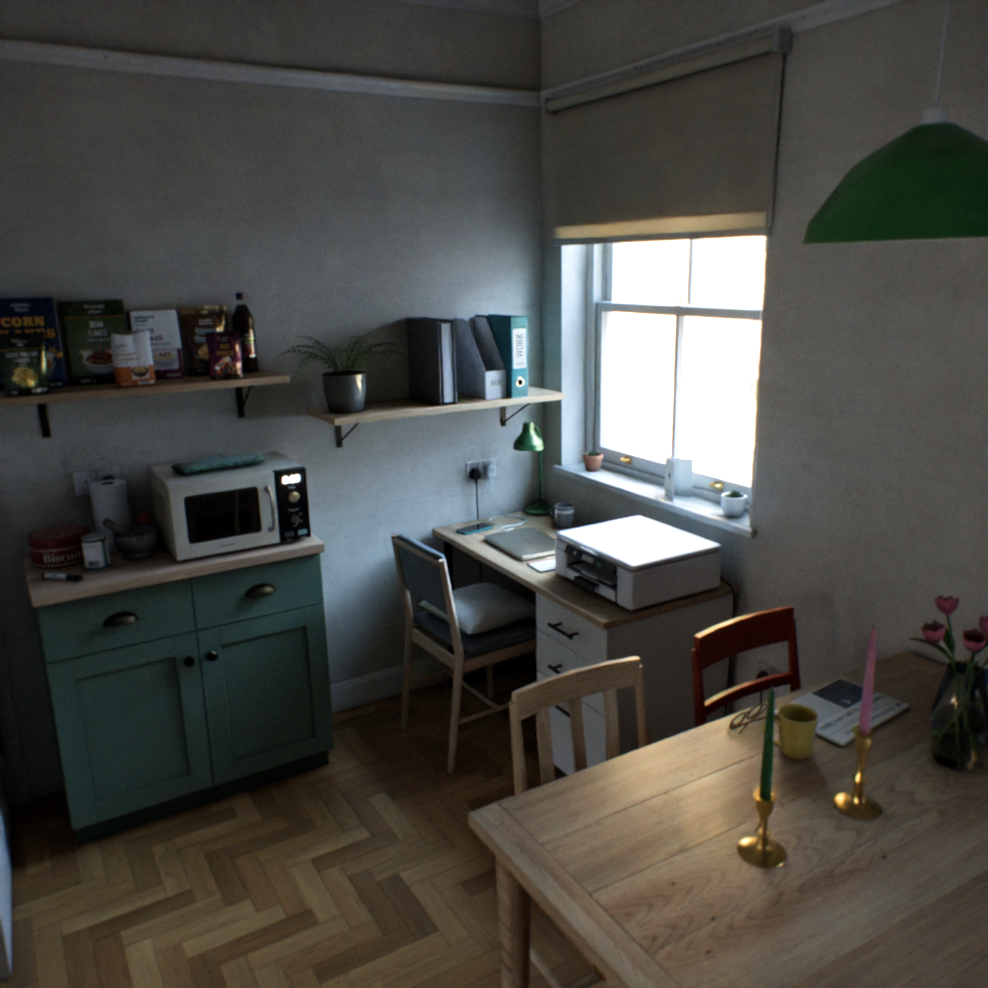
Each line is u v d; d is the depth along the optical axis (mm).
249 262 3143
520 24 3481
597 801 1814
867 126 2364
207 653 2930
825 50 2440
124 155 2875
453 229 3519
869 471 2513
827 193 2498
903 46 2249
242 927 2529
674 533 3056
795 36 2516
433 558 3094
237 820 3007
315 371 3353
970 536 2284
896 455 2431
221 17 2935
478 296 3641
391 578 3716
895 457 2435
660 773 1907
